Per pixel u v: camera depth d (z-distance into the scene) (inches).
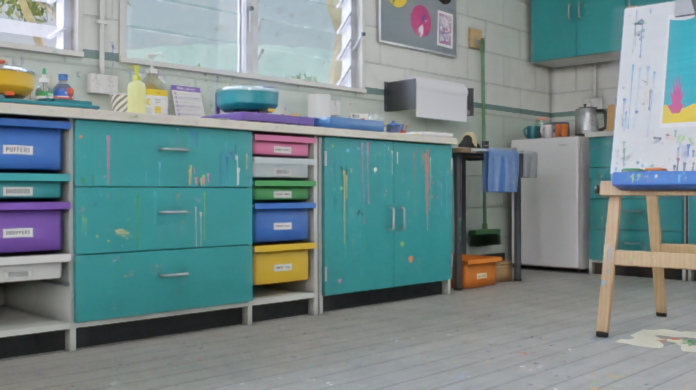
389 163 134.72
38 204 90.96
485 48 194.39
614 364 86.67
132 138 99.65
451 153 147.21
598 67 206.45
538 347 96.65
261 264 116.04
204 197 107.53
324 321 116.98
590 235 182.87
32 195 91.37
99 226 96.38
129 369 84.81
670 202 169.19
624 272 179.19
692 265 97.17
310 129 120.49
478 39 191.00
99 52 120.20
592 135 181.53
